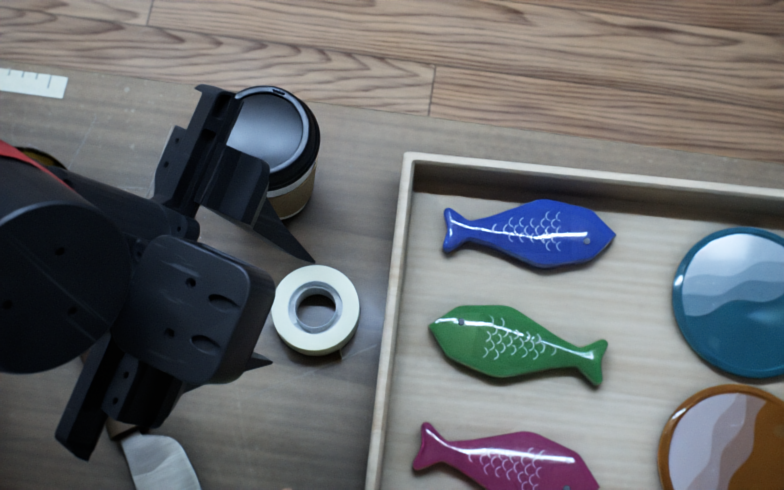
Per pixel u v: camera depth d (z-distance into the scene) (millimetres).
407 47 1796
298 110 656
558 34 1809
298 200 705
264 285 417
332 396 705
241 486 684
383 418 664
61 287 370
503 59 1791
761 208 736
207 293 408
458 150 766
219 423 697
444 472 683
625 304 723
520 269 730
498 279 728
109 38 1791
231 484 684
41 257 361
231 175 500
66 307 374
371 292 729
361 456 692
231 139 653
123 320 415
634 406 700
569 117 1757
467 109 1759
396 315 688
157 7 1813
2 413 697
